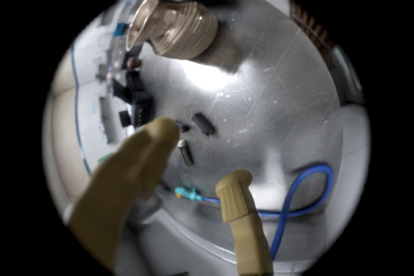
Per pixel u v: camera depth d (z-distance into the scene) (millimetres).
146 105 234
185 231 195
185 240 163
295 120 77
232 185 69
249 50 75
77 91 718
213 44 93
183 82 150
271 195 124
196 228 187
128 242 105
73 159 677
